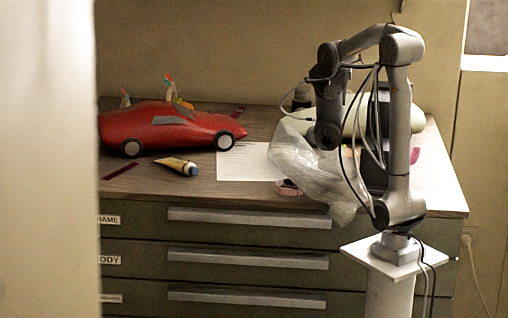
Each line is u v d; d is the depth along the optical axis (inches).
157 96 114.53
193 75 113.31
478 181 116.63
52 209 14.08
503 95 112.33
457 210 86.38
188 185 89.36
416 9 108.98
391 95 73.91
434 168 96.20
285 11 109.83
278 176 92.31
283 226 87.92
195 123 97.14
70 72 14.73
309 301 89.43
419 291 89.78
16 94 11.96
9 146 11.79
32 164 12.87
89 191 16.59
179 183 89.73
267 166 94.71
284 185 90.32
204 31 111.20
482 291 122.36
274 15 110.07
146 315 92.28
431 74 111.80
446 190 90.79
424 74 111.85
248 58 112.17
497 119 113.50
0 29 11.18
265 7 109.77
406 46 71.77
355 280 89.68
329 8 109.44
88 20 15.78
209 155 97.10
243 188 89.21
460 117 113.63
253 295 89.85
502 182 116.52
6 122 11.61
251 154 97.74
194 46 111.95
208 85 113.68
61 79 14.19
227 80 113.33
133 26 111.40
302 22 110.22
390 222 75.12
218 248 89.12
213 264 89.79
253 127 105.97
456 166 116.03
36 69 12.81
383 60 73.14
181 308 91.78
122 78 113.89
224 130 97.35
